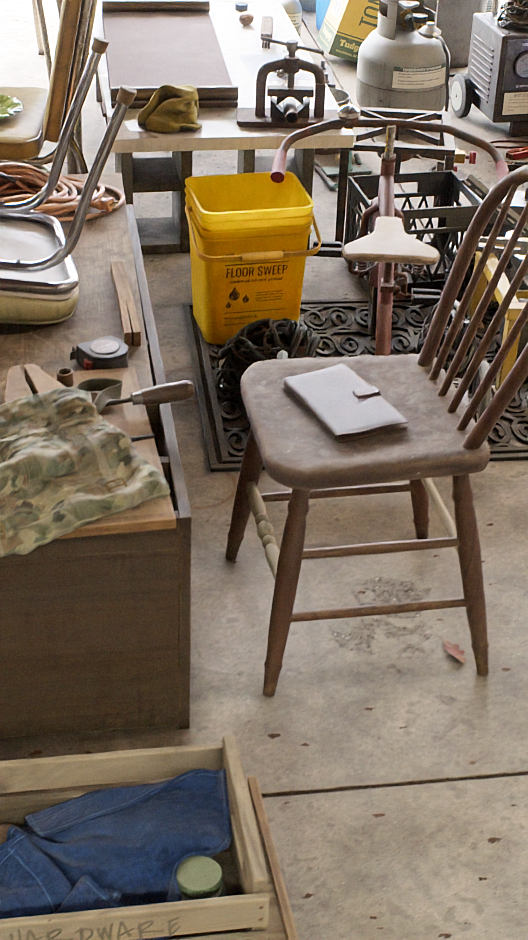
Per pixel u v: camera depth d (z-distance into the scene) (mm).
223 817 2092
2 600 2353
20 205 3013
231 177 3696
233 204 3733
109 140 2669
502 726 2582
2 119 3723
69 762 2091
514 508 3153
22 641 2402
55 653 2425
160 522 2279
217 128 3744
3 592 2344
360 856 2321
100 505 2256
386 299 3316
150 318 2876
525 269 2458
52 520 2224
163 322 3820
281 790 2436
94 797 2114
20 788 2101
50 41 5801
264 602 2855
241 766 2055
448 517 2731
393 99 4919
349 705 2616
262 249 3574
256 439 2550
